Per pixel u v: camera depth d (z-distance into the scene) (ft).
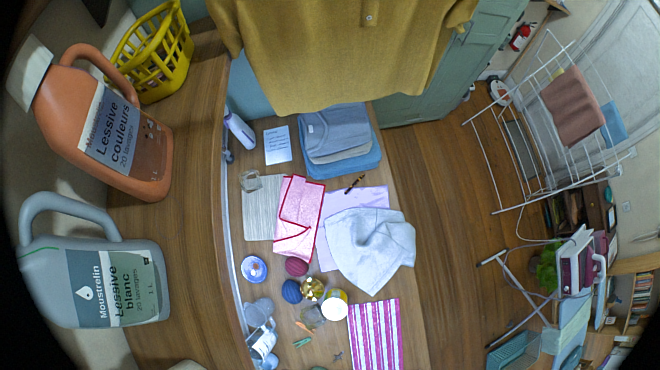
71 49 0.205
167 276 0.550
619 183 2.172
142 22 0.749
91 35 0.485
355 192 2.341
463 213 5.015
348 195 2.324
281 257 2.032
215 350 0.442
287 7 0.860
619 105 2.172
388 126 5.694
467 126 6.074
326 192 2.336
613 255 1.720
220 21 0.801
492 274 4.263
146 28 1.023
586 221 3.163
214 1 0.699
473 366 2.996
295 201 2.269
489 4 2.256
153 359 0.314
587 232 1.869
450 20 1.067
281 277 1.940
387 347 1.595
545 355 2.385
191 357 0.396
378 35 1.142
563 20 3.297
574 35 3.104
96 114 0.340
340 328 1.717
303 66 1.263
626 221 1.683
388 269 1.990
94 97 0.329
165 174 0.683
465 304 3.979
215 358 0.423
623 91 1.941
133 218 0.627
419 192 5.260
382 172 2.443
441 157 5.652
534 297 3.720
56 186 0.273
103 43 0.614
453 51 3.230
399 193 5.250
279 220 2.152
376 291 1.894
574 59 3.396
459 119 6.165
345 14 0.971
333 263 2.022
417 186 5.324
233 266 1.939
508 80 6.559
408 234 2.125
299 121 2.456
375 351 1.575
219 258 0.629
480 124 6.120
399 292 1.894
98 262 0.248
